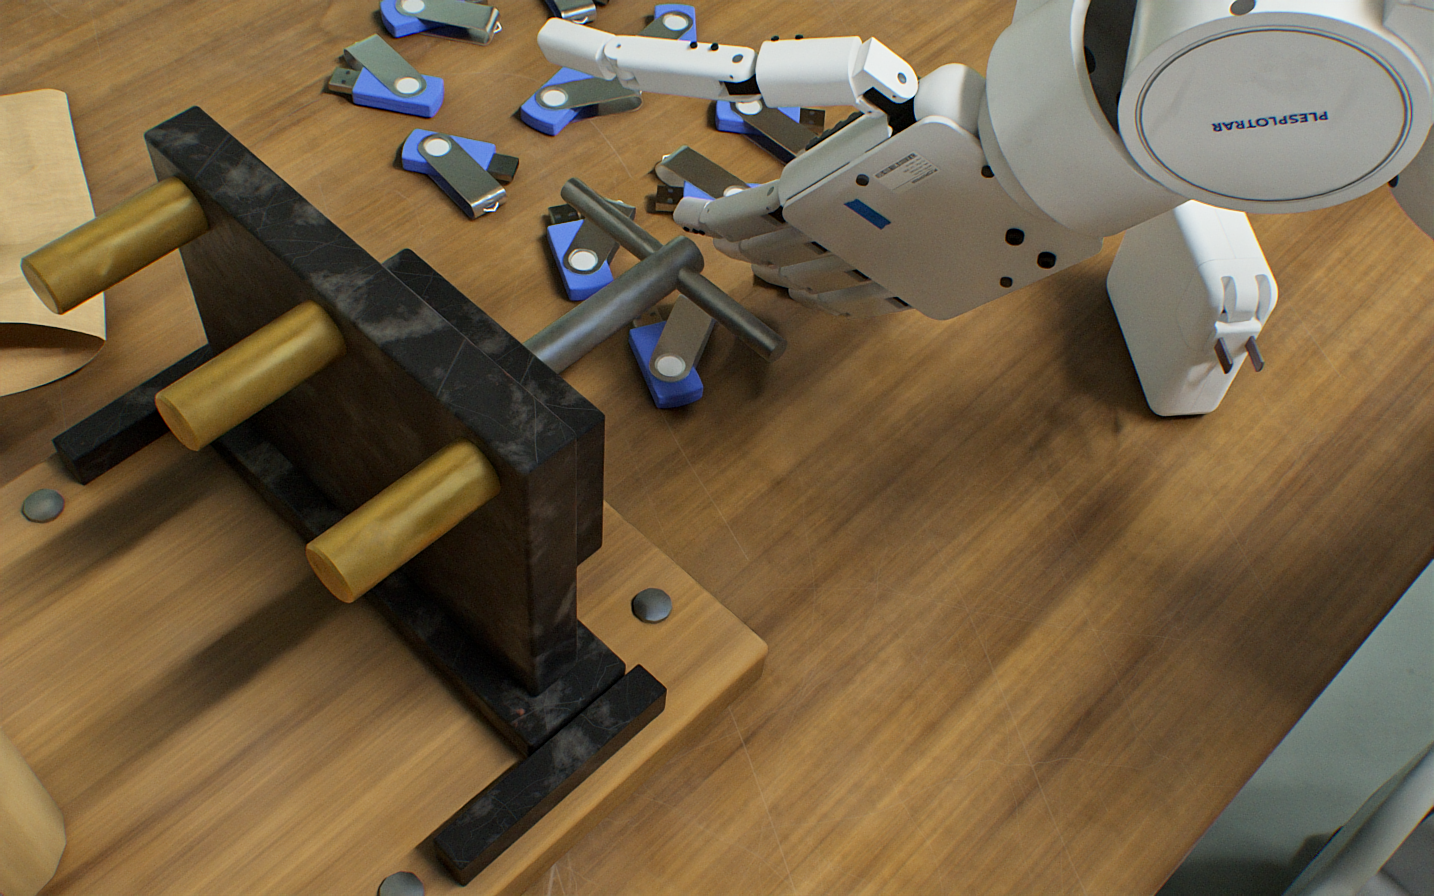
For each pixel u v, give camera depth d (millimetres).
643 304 557
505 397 410
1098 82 466
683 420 625
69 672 516
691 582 554
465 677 508
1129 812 541
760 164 712
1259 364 586
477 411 407
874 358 651
